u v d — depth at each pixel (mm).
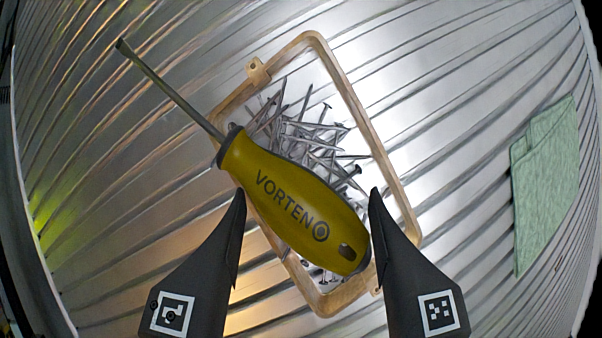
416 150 263
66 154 288
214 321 110
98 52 270
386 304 124
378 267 142
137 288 301
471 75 250
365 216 246
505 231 276
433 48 250
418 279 112
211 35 274
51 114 284
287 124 250
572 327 276
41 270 1232
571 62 221
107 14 264
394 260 125
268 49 261
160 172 281
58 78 277
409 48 264
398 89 258
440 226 282
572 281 266
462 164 262
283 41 259
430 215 270
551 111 230
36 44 275
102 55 271
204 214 284
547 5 217
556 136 230
